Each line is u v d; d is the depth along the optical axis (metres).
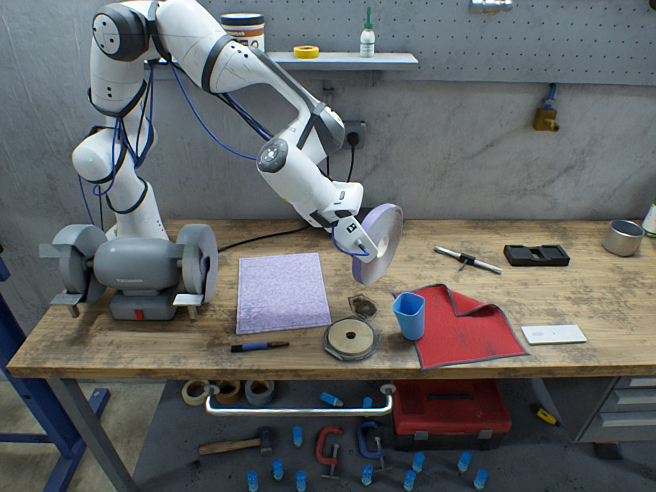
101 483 1.550
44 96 1.170
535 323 1.019
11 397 1.846
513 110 1.210
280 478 1.408
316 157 0.813
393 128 1.239
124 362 0.912
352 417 1.619
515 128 1.241
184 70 0.804
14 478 1.553
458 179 1.337
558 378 1.274
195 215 1.405
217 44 0.761
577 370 0.921
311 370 0.908
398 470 1.450
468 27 1.045
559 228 1.375
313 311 1.044
